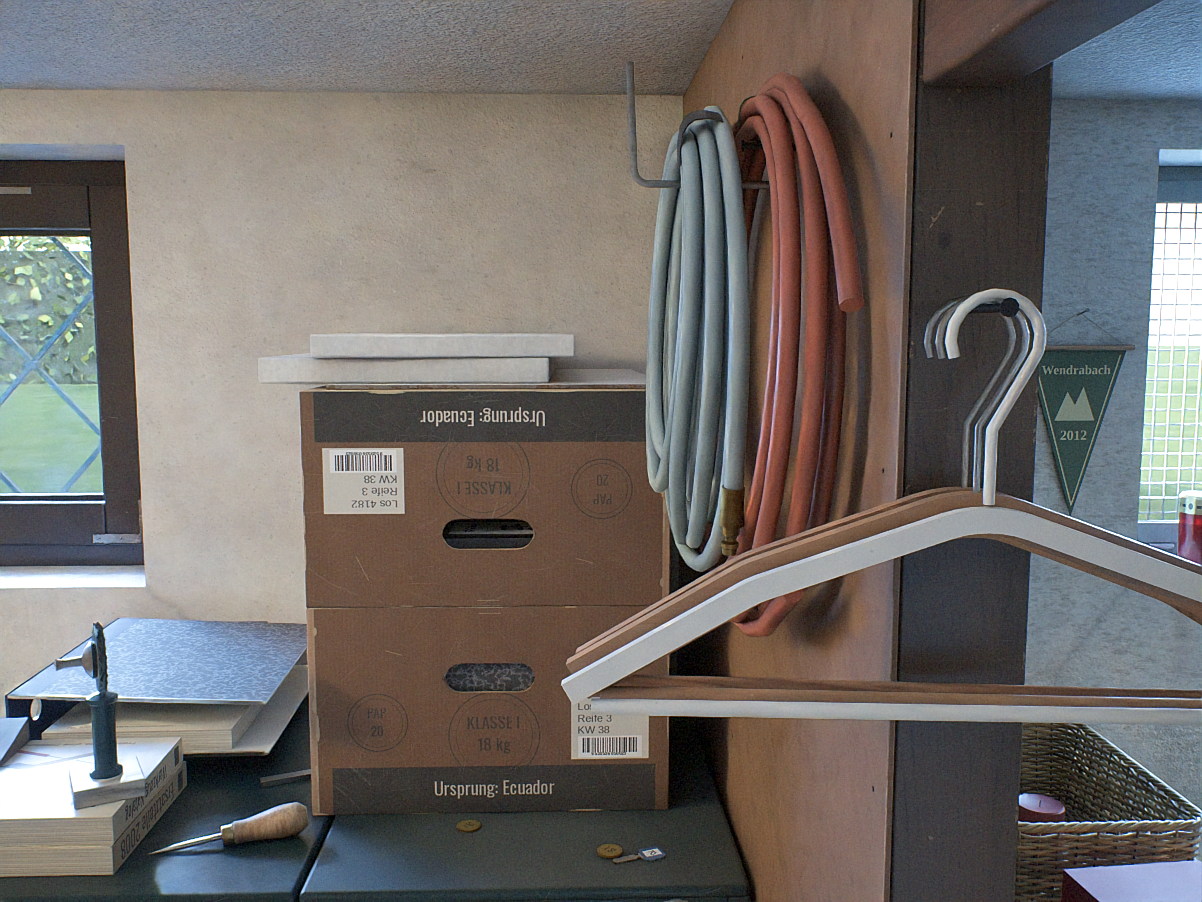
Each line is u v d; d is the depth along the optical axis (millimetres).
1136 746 1649
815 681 561
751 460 982
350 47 1256
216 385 1533
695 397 761
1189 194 1701
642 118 1514
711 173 729
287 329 1528
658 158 1521
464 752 1095
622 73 1383
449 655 1083
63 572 1651
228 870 986
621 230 1531
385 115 1500
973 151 544
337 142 1502
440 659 1084
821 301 604
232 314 1523
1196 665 1638
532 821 1085
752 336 975
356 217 1514
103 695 1008
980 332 555
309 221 1512
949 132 543
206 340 1525
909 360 556
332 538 1066
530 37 1213
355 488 1062
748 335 680
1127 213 1556
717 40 1182
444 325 1536
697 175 742
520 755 1098
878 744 593
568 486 1068
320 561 1069
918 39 538
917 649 573
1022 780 1554
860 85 624
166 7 1101
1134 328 1576
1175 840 1213
